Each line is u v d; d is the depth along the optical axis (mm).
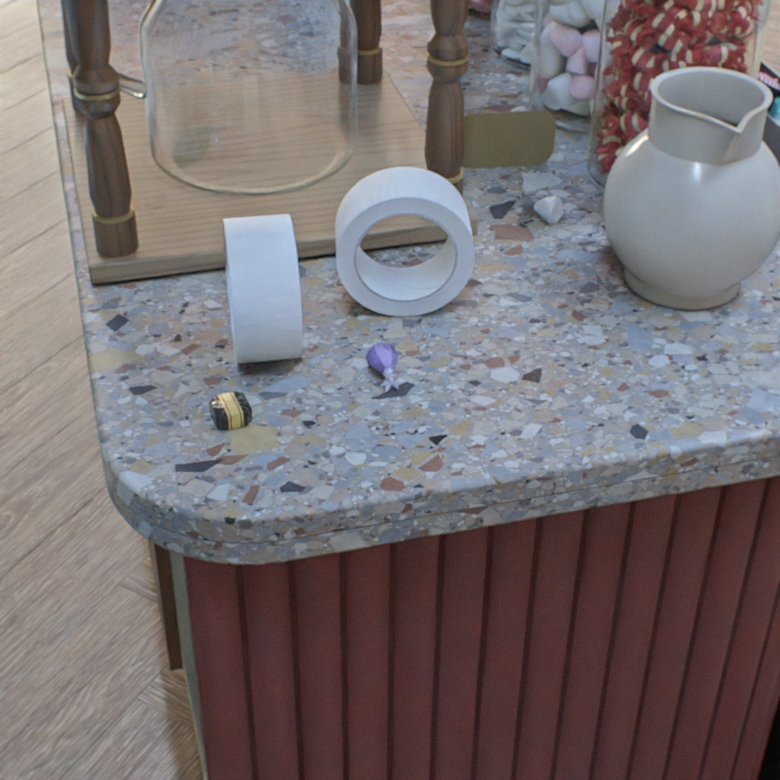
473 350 1040
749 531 1067
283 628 997
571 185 1254
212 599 959
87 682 2001
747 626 1141
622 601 1085
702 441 954
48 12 1578
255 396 990
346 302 1092
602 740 1186
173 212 1161
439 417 973
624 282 1120
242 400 963
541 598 1053
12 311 2787
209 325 1063
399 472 923
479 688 1104
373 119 1310
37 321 2759
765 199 1025
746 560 1092
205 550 906
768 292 1110
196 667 1005
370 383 1004
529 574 1036
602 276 1127
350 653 1036
